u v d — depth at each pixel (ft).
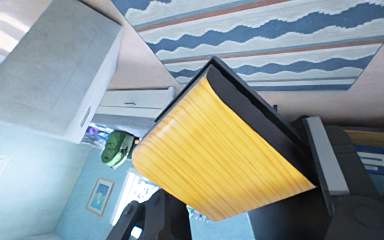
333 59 3.485
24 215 8.458
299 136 0.358
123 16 3.647
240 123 0.172
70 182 10.347
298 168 0.196
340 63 3.541
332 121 6.003
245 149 0.190
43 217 9.189
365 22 2.683
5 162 7.687
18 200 8.221
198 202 0.266
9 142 7.822
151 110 6.125
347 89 4.245
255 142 0.182
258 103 0.300
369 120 5.398
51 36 3.028
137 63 5.292
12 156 7.940
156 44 4.253
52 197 9.522
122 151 6.761
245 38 3.482
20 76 2.692
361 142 5.485
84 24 3.365
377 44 2.978
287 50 3.529
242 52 3.861
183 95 0.223
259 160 0.195
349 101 4.706
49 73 2.899
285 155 0.192
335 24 2.815
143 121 6.184
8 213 7.927
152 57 4.826
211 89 0.165
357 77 3.797
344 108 5.080
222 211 0.268
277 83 4.641
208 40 3.752
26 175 8.440
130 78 6.364
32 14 4.256
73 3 3.350
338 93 4.489
